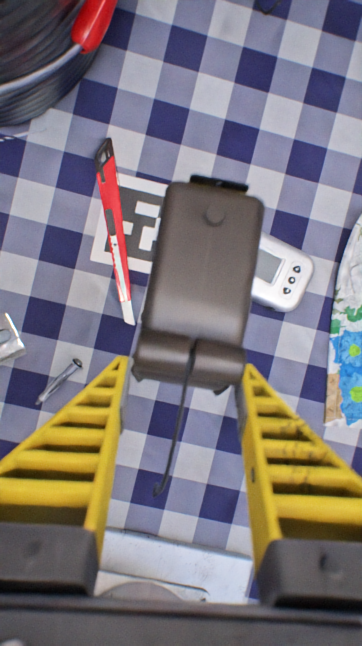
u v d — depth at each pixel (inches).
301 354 17.92
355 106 17.61
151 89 16.99
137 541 17.31
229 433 17.85
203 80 17.12
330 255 17.82
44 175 16.84
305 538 4.89
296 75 17.37
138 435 17.58
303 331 17.88
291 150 17.50
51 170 16.85
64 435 5.08
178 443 17.71
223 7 17.04
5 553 3.89
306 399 18.02
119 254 16.81
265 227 17.57
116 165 16.82
